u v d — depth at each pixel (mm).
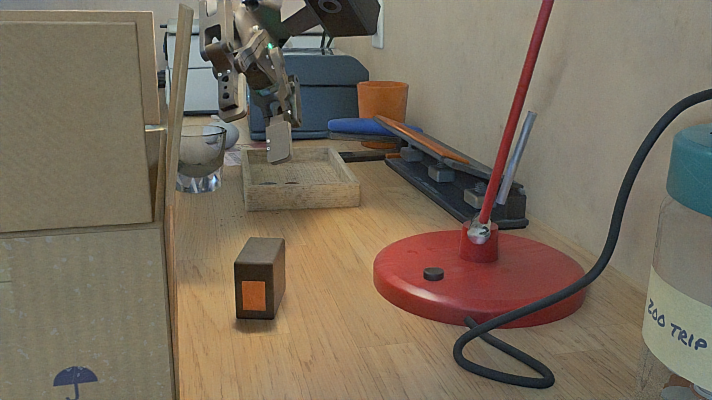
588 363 433
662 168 532
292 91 646
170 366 310
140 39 493
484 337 457
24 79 253
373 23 600
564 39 659
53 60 253
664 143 528
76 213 276
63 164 268
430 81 1031
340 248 628
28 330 289
